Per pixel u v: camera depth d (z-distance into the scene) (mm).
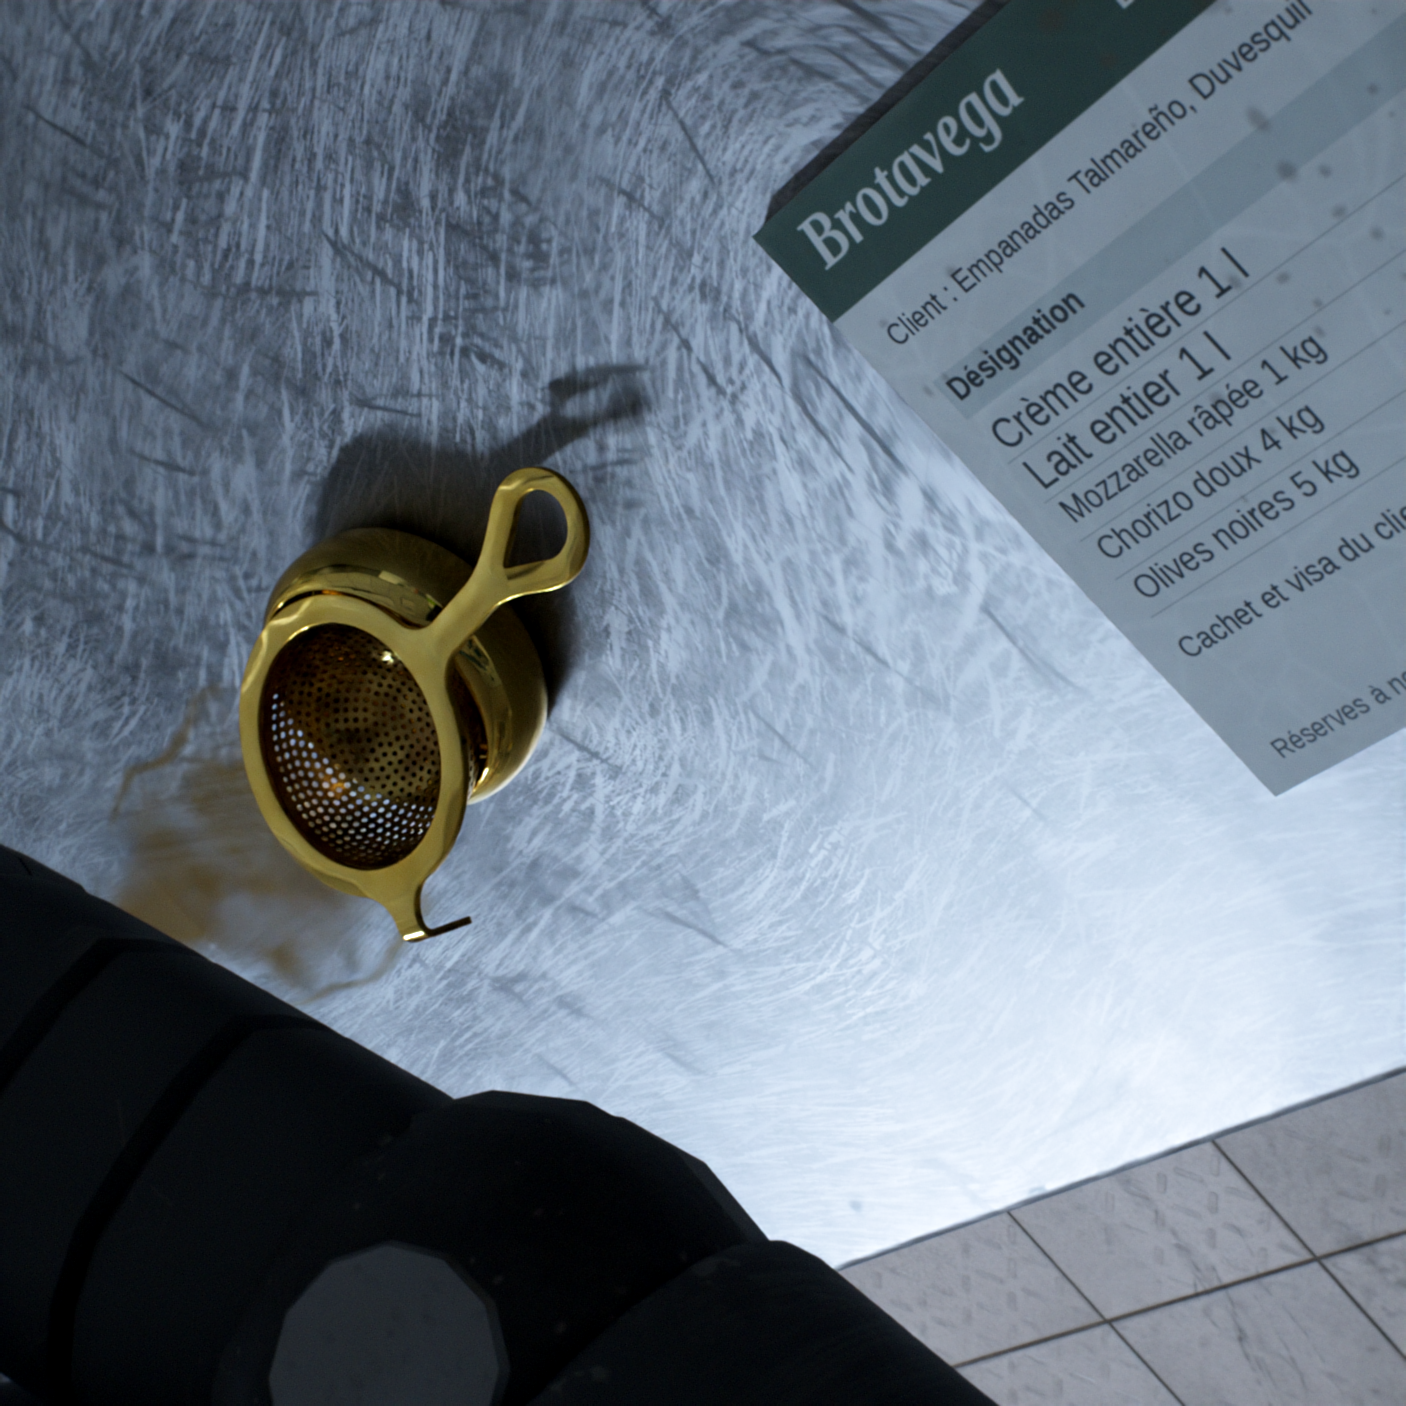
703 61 579
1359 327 535
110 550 763
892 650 646
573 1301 154
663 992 756
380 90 626
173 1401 162
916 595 633
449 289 649
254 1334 158
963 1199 744
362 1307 155
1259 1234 2120
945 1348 2385
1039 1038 695
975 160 556
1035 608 619
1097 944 667
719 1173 789
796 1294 157
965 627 632
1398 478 550
